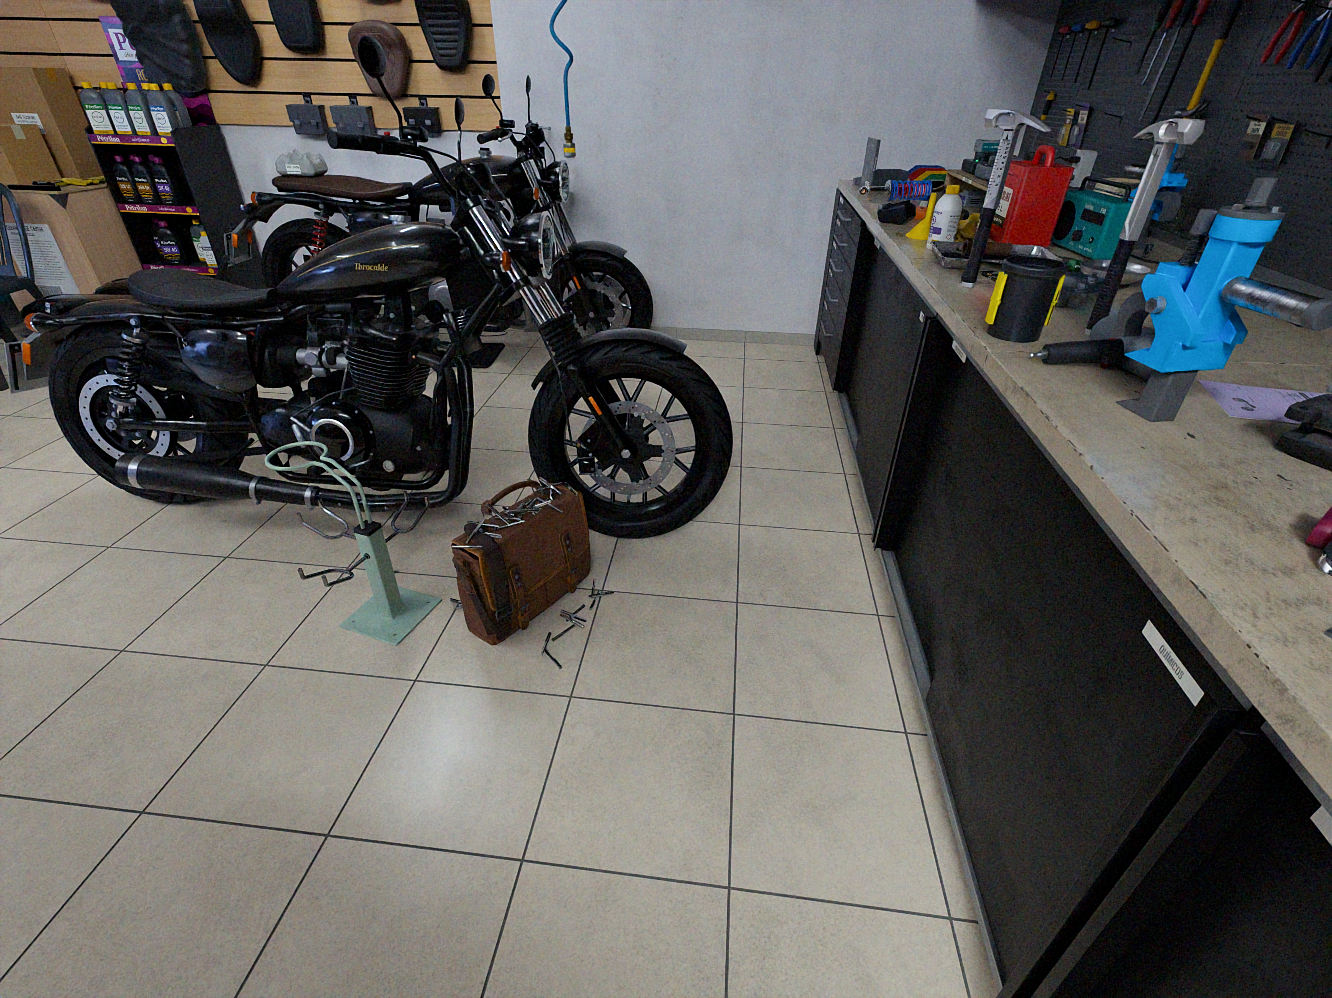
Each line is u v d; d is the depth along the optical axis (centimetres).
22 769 144.8
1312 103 155.0
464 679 166.9
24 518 225.7
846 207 298.1
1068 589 91.8
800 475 255.1
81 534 218.2
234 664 170.7
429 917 119.8
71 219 339.7
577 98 328.1
